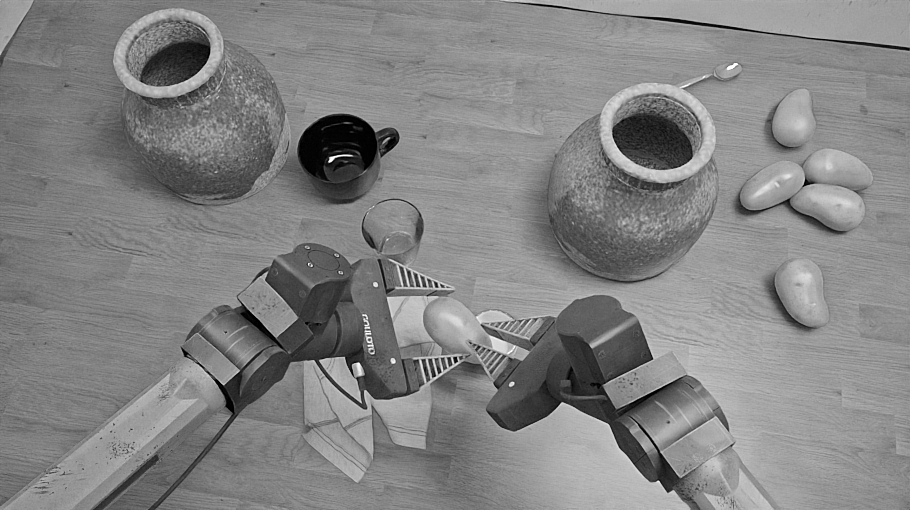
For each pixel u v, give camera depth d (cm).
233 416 63.9
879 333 102.5
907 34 119.4
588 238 97.5
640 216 92.5
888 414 98.0
